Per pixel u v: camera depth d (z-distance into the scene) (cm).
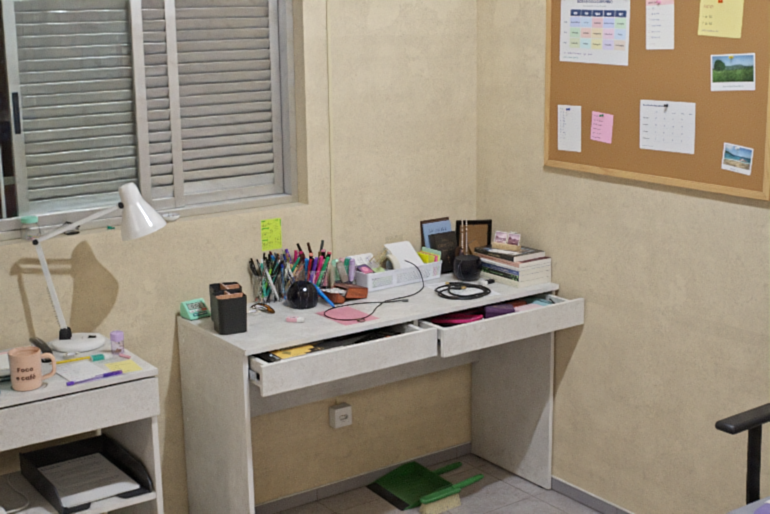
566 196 373.8
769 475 320.8
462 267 382.9
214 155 361.1
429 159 396.9
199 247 350.0
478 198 411.5
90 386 287.9
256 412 366.1
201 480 350.8
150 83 341.5
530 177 387.0
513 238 387.7
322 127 368.8
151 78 340.8
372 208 386.1
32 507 298.0
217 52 354.6
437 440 421.9
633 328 357.0
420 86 389.1
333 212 376.2
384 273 375.8
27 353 286.7
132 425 314.3
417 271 384.7
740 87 309.2
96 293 332.7
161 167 347.9
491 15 391.7
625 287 357.4
